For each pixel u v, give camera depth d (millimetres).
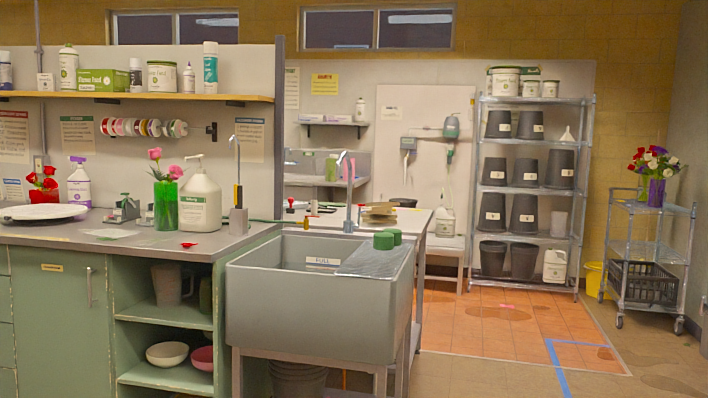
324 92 5016
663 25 4311
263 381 2392
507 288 4656
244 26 5113
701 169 3711
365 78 4914
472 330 3646
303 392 2002
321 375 2028
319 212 2895
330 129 5055
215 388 1942
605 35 4417
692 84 3957
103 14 5435
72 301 2011
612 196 4165
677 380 2988
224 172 2539
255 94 2451
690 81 3998
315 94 5039
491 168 4450
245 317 1853
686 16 4155
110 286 1986
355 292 1748
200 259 1840
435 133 4820
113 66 2597
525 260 4466
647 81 4392
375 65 4877
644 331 3725
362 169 5008
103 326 1994
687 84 4051
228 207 2559
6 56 2609
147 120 2513
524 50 4574
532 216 4426
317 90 5029
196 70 2501
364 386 2808
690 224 3546
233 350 1910
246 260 2016
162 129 2583
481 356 3228
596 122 4522
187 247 1917
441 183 4868
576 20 4451
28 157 2780
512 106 4654
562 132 4591
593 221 4634
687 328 3749
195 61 2496
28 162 2784
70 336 2035
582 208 4209
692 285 3740
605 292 4423
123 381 2036
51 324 2048
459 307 4115
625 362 3205
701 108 3774
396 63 4832
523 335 3584
